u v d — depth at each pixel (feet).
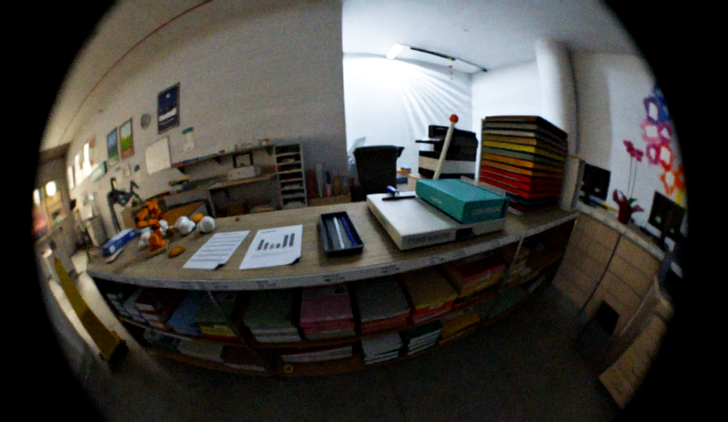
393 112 16.860
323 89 8.555
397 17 7.813
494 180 3.317
